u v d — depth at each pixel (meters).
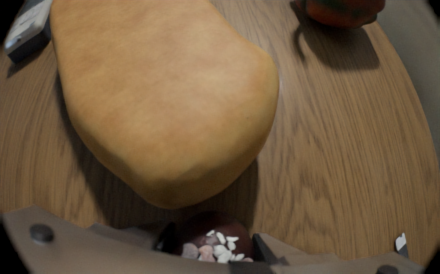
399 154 0.126
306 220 0.105
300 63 0.144
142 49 0.064
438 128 0.154
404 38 0.188
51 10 0.080
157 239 0.066
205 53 0.065
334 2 0.123
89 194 0.099
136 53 0.063
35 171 0.098
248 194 0.108
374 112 0.137
